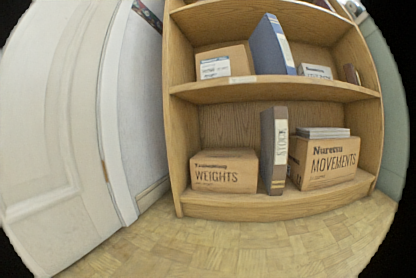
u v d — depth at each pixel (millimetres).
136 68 416
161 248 247
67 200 165
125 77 369
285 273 109
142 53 437
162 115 610
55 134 166
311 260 104
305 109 448
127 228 311
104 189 282
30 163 92
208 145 624
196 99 461
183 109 445
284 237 220
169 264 194
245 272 152
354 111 265
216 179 380
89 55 217
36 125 112
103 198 272
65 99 178
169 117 349
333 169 237
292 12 214
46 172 130
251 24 362
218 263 194
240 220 338
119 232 284
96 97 272
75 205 183
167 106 346
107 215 268
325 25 180
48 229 84
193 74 570
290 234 221
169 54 341
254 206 304
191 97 421
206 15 332
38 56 74
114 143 324
